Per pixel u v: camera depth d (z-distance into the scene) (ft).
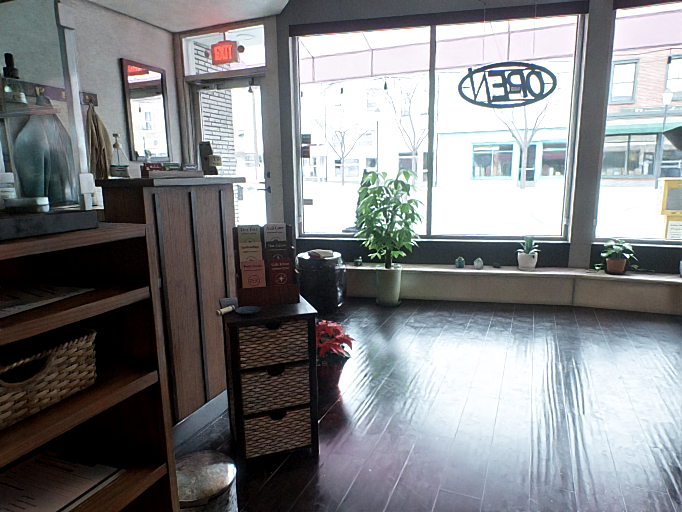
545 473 5.673
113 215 5.832
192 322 6.525
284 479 5.631
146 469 3.200
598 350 9.528
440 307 12.737
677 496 5.240
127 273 3.091
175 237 6.113
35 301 2.633
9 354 2.883
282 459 6.028
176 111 15.714
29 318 2.357
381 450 6.193
